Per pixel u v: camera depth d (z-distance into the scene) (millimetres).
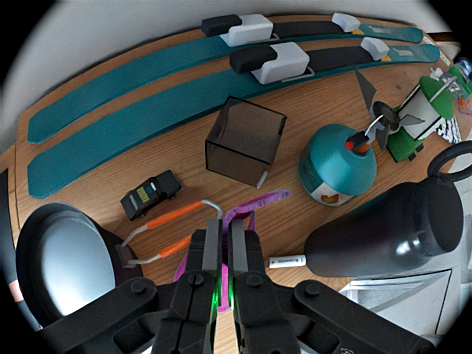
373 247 159
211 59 420
